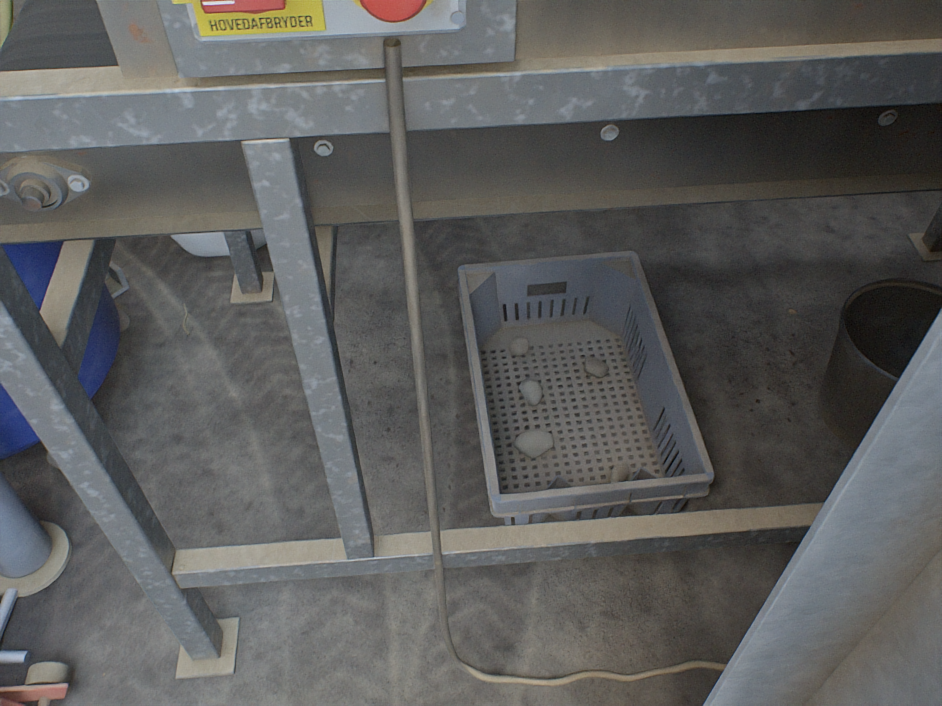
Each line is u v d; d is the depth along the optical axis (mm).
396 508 1667
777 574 1569
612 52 670
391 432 1785
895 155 946
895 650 460
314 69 631
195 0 467
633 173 937
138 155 870
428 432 919
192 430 1793
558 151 907
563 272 1879
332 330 898
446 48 626
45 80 655
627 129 892
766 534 1280
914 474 354
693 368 1890
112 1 609
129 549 1157
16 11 2964
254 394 1854
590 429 1785
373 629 1508
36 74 661
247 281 2010
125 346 1948
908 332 1772
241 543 1620
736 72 672
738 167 942
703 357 1911
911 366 303
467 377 1880
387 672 1459
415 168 909
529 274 1873
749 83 680
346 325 1984
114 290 1897
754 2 647
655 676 1450
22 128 661
